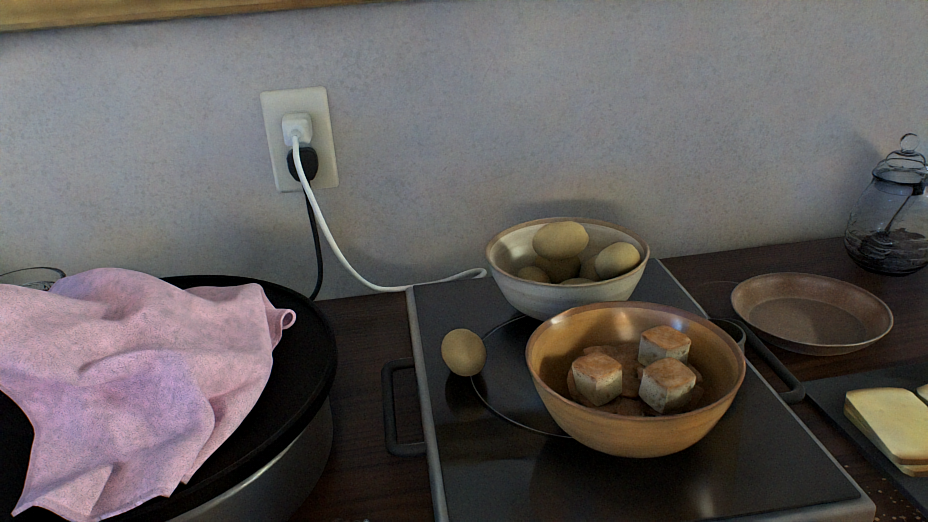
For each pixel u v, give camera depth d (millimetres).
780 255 879
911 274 817
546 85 815
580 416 463
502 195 863
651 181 885
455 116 814
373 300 835
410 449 547
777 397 564
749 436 519
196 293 609
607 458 508
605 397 490
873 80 875
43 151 761
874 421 566
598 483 486
